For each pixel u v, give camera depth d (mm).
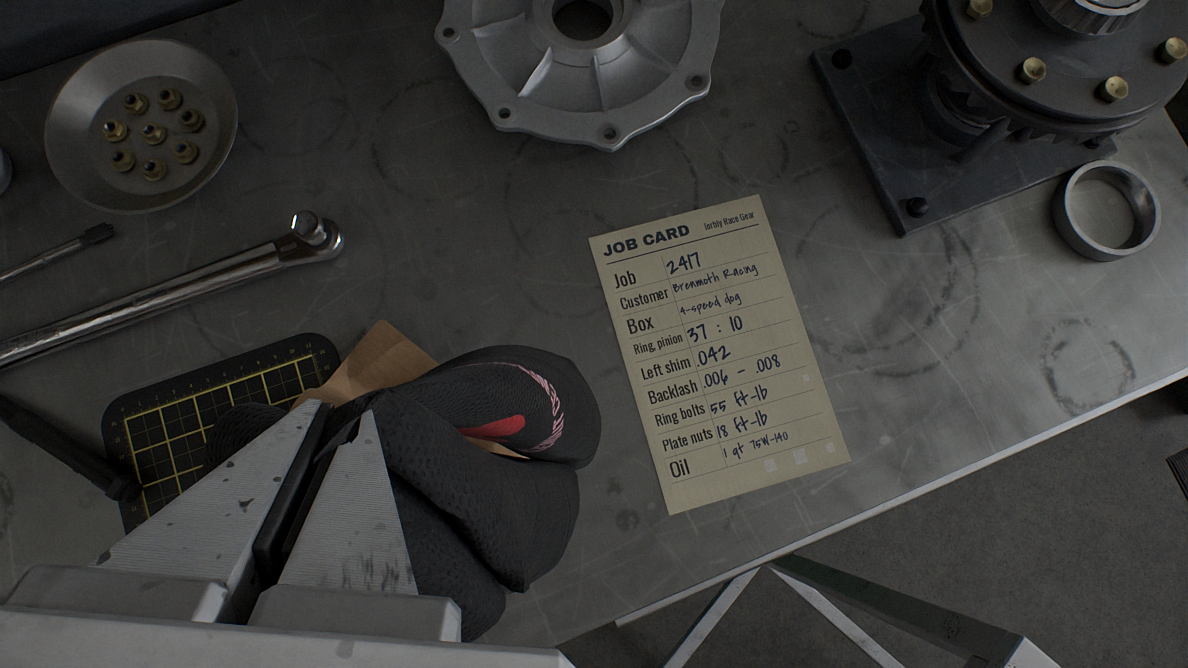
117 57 554
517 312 553
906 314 563
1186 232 586
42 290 543
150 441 522
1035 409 552
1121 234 583
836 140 590
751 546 524
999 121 516
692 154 583
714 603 1144
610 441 536
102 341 537
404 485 141
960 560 1367
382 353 532
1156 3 459
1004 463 1406
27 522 509
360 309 549
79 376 531
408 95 585
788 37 608
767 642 1326
